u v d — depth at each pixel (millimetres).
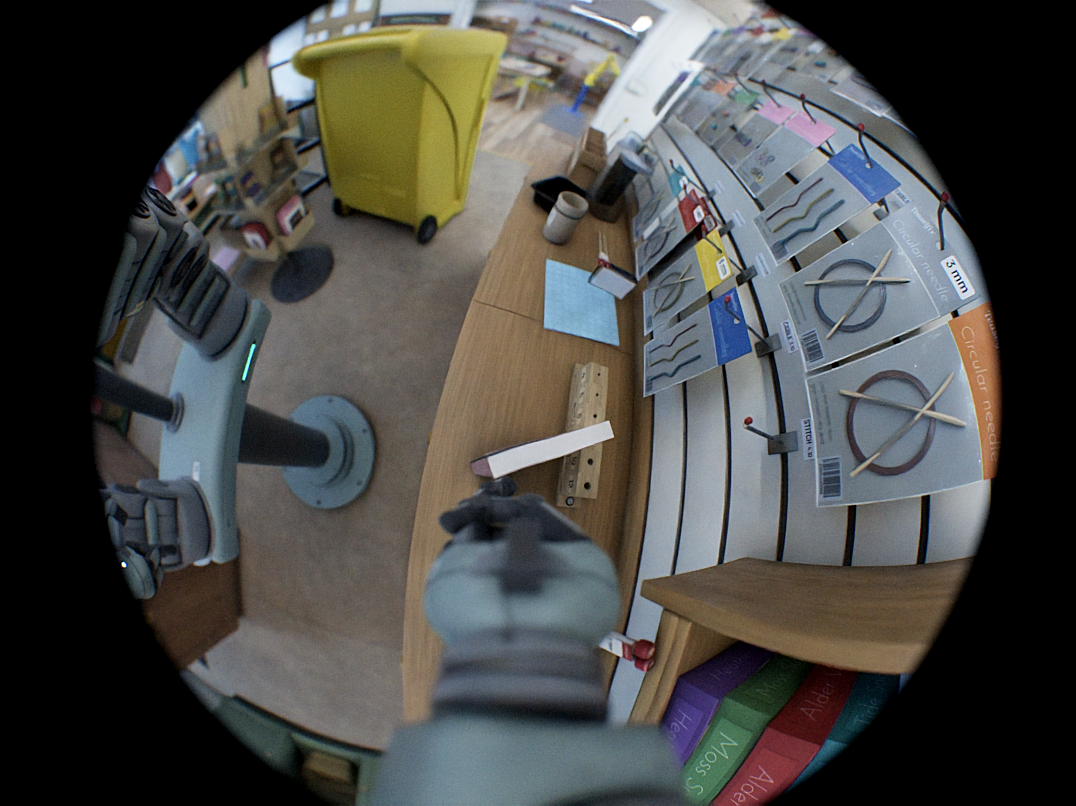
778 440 232
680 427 427
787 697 53
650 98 1132
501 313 517
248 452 388
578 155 614
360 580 884
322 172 1223
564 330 556
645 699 115
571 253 636
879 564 81
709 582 166
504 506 160
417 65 334
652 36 548
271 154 352
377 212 1129
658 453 464
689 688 106
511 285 542
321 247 1132
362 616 825
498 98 2555
